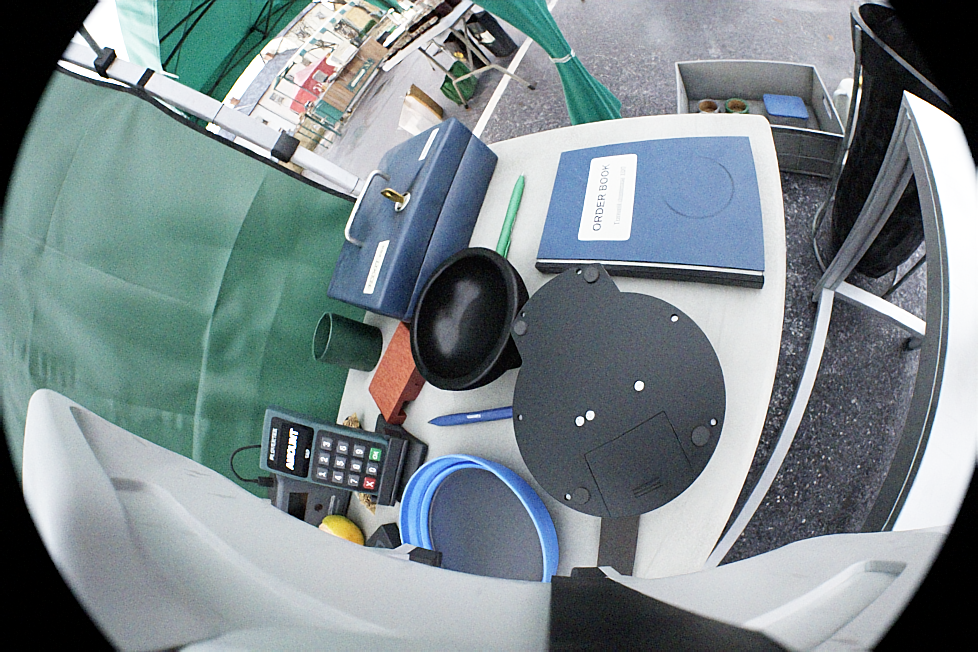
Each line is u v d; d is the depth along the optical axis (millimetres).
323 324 424
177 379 347
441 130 332
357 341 407
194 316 377
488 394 298
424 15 1101
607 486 143
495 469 233
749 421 153
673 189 217
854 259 316
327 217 556
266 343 494
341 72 5372
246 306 455
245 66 1697
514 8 449
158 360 318
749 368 163
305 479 270
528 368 196
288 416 268
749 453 147
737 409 161
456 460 278
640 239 227
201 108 293
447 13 1076
